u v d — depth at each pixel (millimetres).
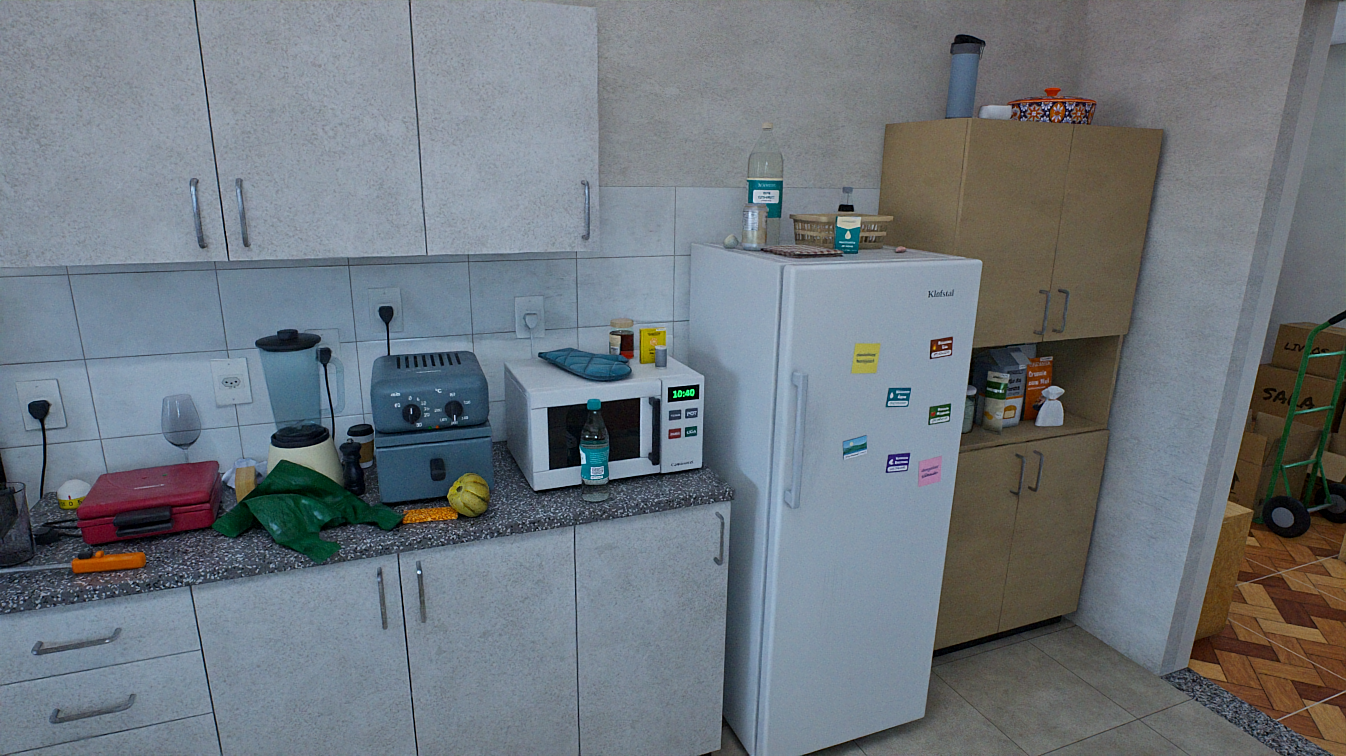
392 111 1590
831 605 1992
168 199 1481
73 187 1418
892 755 2190
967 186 2101
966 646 2691
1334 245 5135
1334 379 4871
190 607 1475
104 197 1441
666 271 2238
